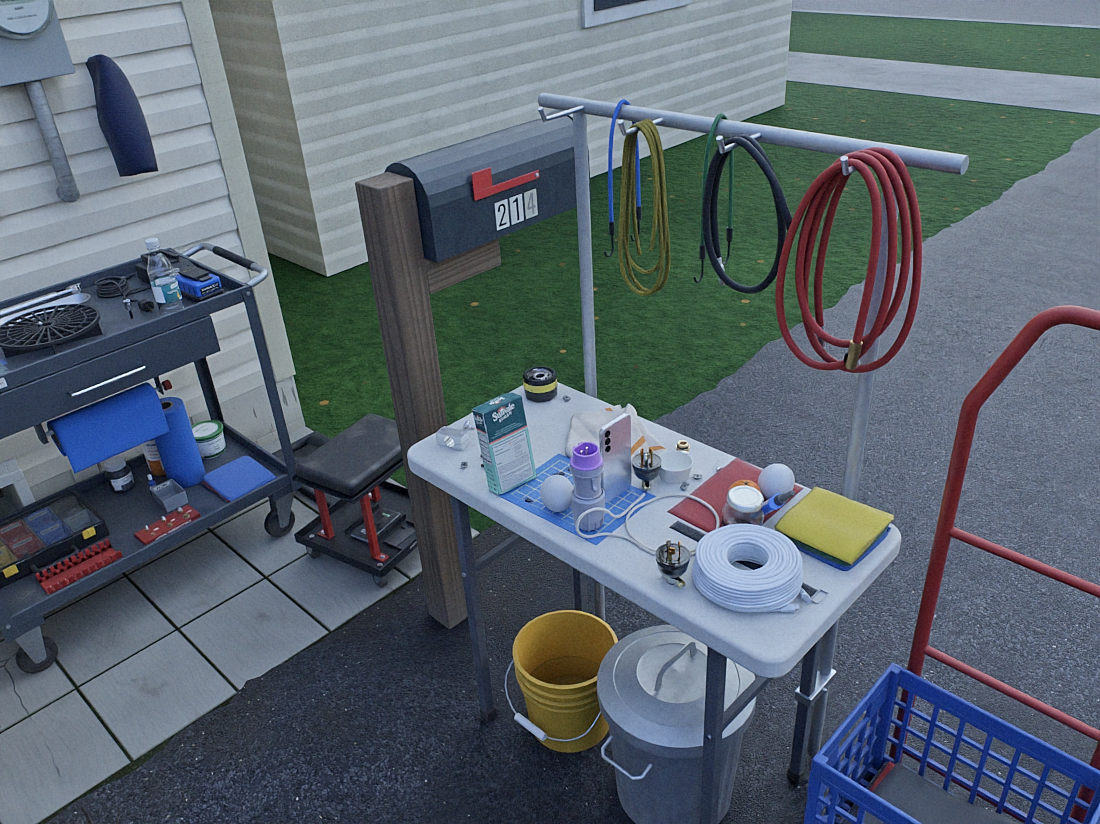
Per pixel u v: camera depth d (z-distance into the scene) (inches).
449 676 90.72
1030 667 87.33
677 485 67.10
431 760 82.24
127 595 104.18
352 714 87.32
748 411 130.42
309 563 107.11
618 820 75.98
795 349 58.75
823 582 57.31
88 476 113.04
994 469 114.97
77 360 85.52
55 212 100.52
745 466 68.39
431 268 78.05
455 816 77.21
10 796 81.65
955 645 90.27
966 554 101.64
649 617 96.13
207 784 81.46
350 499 96.29
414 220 75.01
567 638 85.70
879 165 50.46
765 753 80.77
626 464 65.60
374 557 102.15
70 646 97.61
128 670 94.03
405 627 97.01
